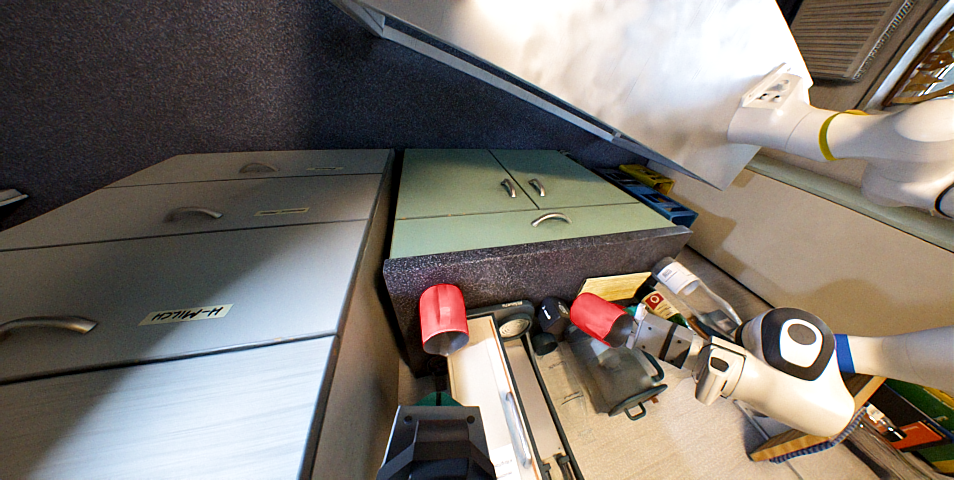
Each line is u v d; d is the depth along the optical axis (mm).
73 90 641
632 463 545
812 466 537
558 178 873
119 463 174
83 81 639
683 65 470
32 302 278
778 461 513
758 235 1040
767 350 324
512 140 1221
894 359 290
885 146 352
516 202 675
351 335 353
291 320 314
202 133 832
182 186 593
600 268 581
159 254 384
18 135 650
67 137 697
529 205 666
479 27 345
